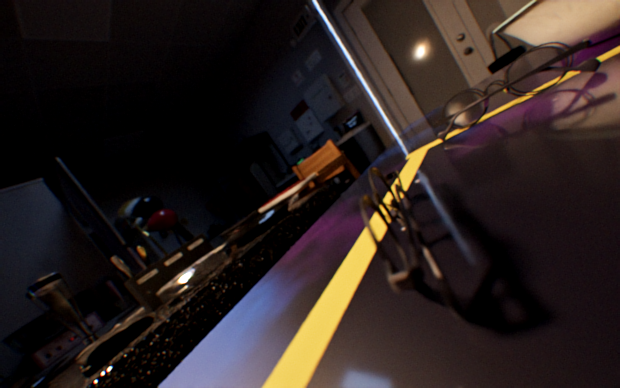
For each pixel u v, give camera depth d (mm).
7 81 2045
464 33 2129
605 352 51
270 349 128
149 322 469
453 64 2285
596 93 165
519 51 1963
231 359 143
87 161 3784
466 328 74
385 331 92
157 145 4724
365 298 117
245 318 185
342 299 128
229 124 4350
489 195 132
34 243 2112
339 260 176
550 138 148
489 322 71
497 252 93
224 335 180
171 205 5337
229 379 126
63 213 2303
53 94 2410
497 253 93
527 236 91
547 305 66
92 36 2125
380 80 2654
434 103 2512
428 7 2170
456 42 2185
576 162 113
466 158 205
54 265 2144
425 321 85
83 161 3720
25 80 2127
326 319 121
